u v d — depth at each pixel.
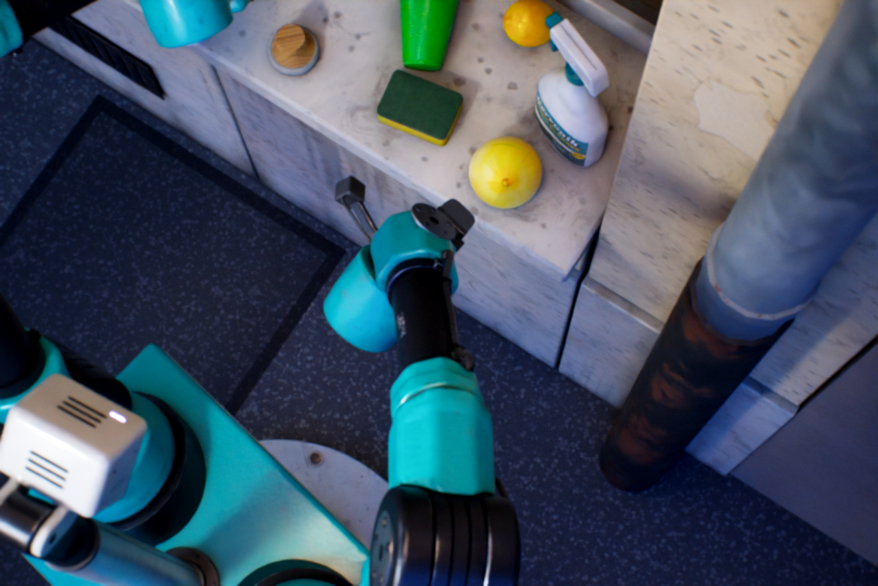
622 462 2.574
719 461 2.732
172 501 1.945
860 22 0.971
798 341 1.965
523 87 2.125
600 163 2.098
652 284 2.116
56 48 2.989
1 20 1.498
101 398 1.299
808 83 1.112
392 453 1.400
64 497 1.269
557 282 2.331
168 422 1.967
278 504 1.996
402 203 2.463
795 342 1.975
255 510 1.995
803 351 1.988
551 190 2.091
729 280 1.507
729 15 1.326
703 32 1.381
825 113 1.090
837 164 1.134
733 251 1.447
